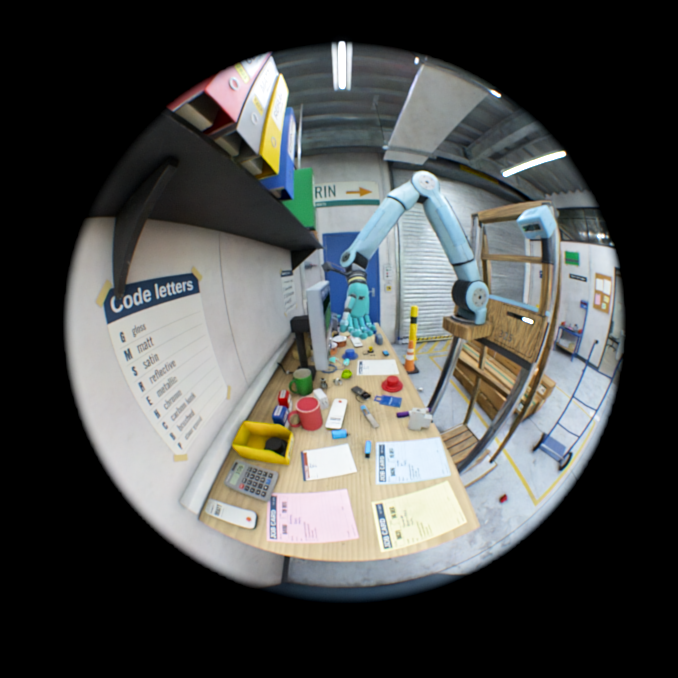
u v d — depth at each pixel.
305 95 0.736
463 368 1.902
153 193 0.083
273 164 0.204
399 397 0.658
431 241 2.703
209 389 0.391
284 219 0.490
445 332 3.223
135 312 0.171
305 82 0.511
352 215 2.639
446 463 0.337
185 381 0.303
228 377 0.497
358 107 1.021
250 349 0.672
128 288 0.149
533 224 0.229
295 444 0.462
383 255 2.848
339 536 0.182
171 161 0.071
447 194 2.389
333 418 0.557
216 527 0.127
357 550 0.143
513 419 1.092
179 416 0.252
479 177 1.908
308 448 0.450
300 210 0.658
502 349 0.465
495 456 0.655
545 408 0.958
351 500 0.281
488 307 0.544
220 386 0.445
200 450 0.279
